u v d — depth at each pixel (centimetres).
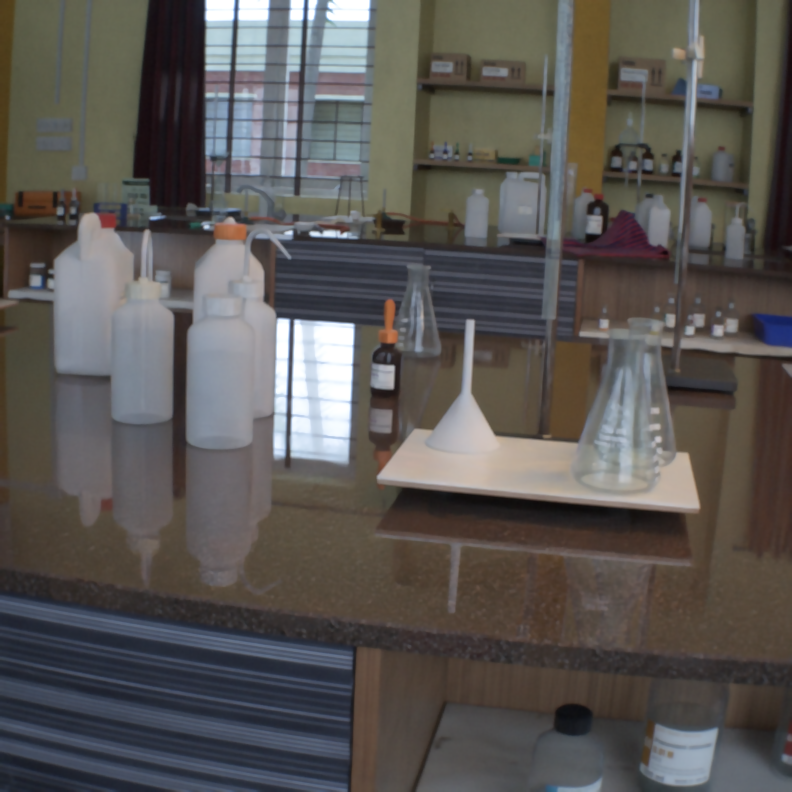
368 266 437.0
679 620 83.0
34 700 89.6
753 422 151.3
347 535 99.3
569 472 111.8
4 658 89.4
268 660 84.5
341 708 84.1
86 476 111.9
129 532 96.5
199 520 101.0
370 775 84.7
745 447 137.1
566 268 422.7
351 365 177.5
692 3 167.9
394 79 664.8
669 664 77.3
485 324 432.5
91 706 88.5
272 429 135.2
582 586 89.5
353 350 190.8
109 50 694.5
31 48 704.3
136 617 86.0
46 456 118.1
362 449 128.3
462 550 96.9
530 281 426.2
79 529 96.3
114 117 702.1
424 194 723.5
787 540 102.0
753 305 451.1
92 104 703.3
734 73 676.8
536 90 659.7
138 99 696.9
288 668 84.3
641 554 97.4
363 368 175.6
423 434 124.2
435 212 730.3
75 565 87.9
